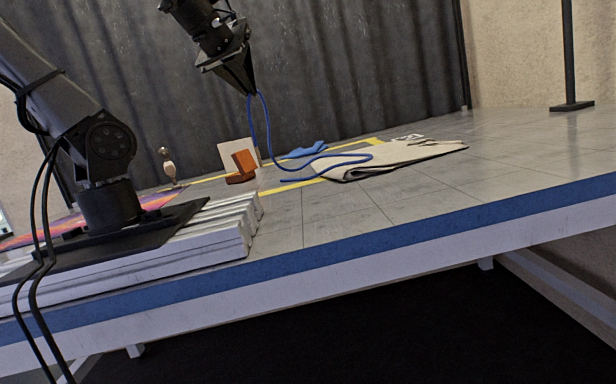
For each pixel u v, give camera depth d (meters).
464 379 0.886
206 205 0.471
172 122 1.162
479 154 0.522
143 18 1.081
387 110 1.206
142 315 0.345
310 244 0.333
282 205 0.509
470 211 0.329
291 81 1.157
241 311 0.351
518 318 1.050
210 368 1.169
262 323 1.357
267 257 0.329
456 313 1.140
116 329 0.347
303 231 0.375
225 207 0.421
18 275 0.323
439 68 1.174
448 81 1.191
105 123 0.365
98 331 0.347
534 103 0.936
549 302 1.084
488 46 1.083
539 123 0.644
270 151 0.694
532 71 0.913
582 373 0.824
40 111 0.331
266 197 0.590
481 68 1.153
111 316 0.333
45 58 0.333
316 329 1.237
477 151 0.544
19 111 0.324
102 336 0.348
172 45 1.116
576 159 0.388
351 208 0.413
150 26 1.086
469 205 0.332
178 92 1.144
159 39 1.099
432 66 1.187
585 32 0.726
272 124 1.199
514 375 0.863
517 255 1.038
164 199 0.841
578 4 0.726
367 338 1.126
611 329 0.857
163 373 1.204
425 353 1.003
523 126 0.653
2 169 1.215
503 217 0.332
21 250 0.659
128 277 0.337
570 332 0.951
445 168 0.489
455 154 0.561
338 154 0.750
